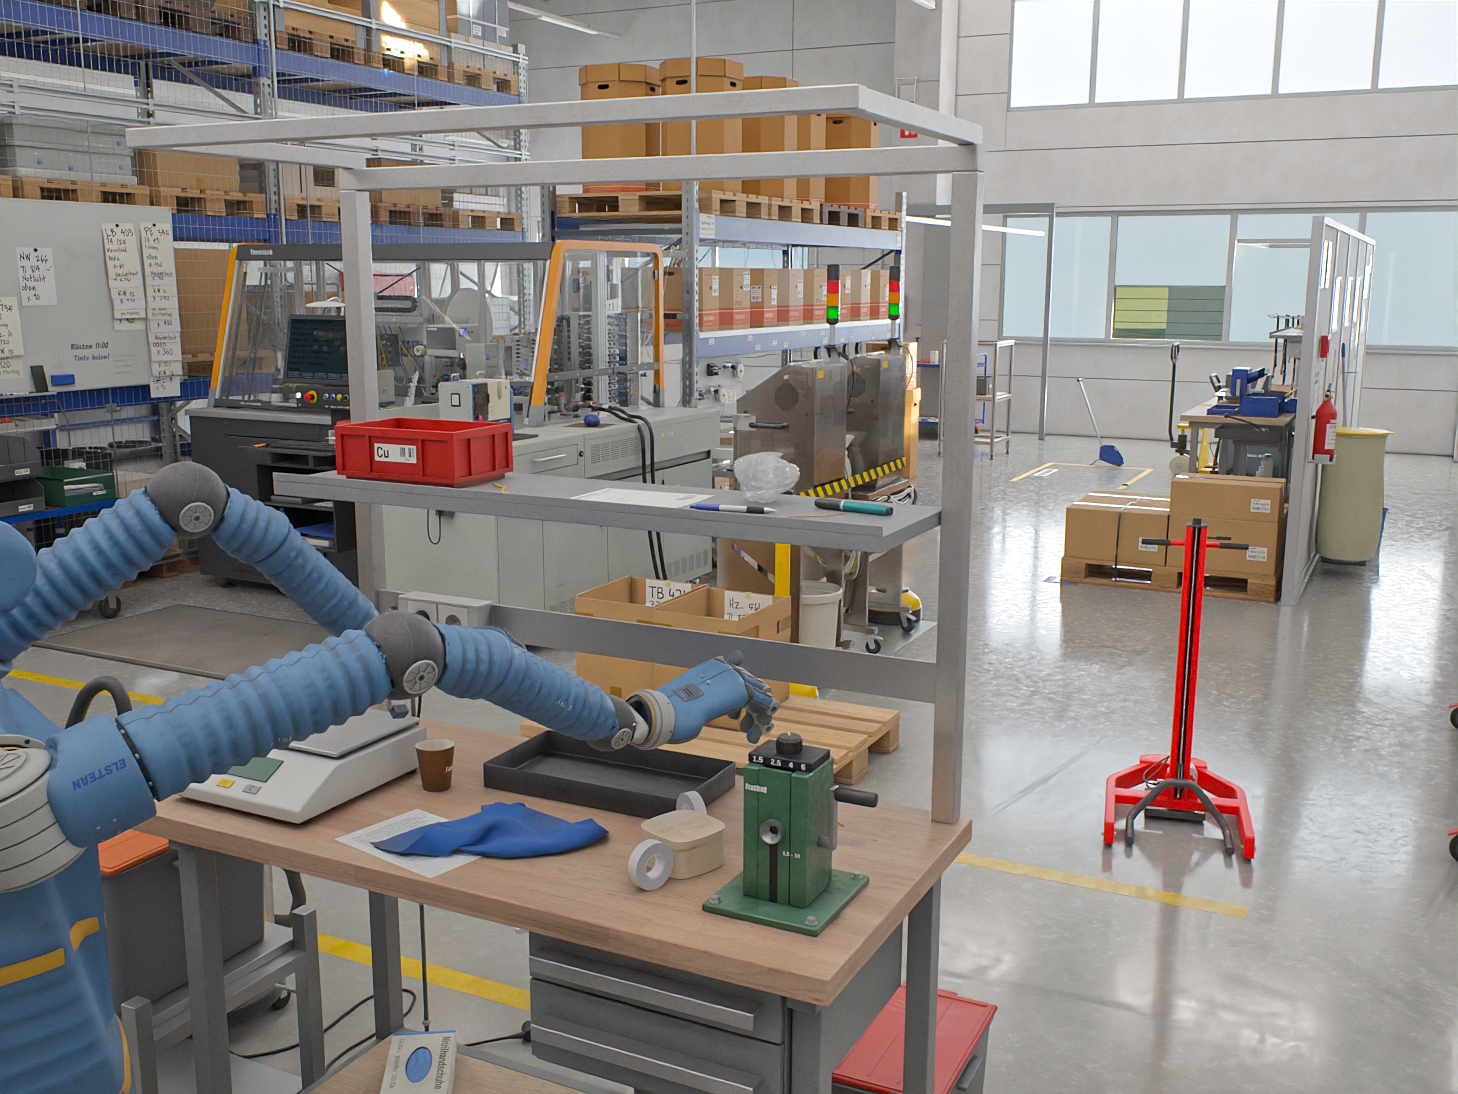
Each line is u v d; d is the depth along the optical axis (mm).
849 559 6636
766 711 2209
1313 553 8868
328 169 9137
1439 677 6330
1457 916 3955
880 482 6708
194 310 8334
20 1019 1547
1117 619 7381
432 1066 2711
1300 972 3632
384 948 2909
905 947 3758
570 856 2183
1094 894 4086
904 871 2133
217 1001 2497
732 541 6016
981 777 5039
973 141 2100
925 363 15566
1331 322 8391
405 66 9740
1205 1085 3121
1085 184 15445
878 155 2177
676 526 2161
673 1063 1962
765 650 2432
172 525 1934
